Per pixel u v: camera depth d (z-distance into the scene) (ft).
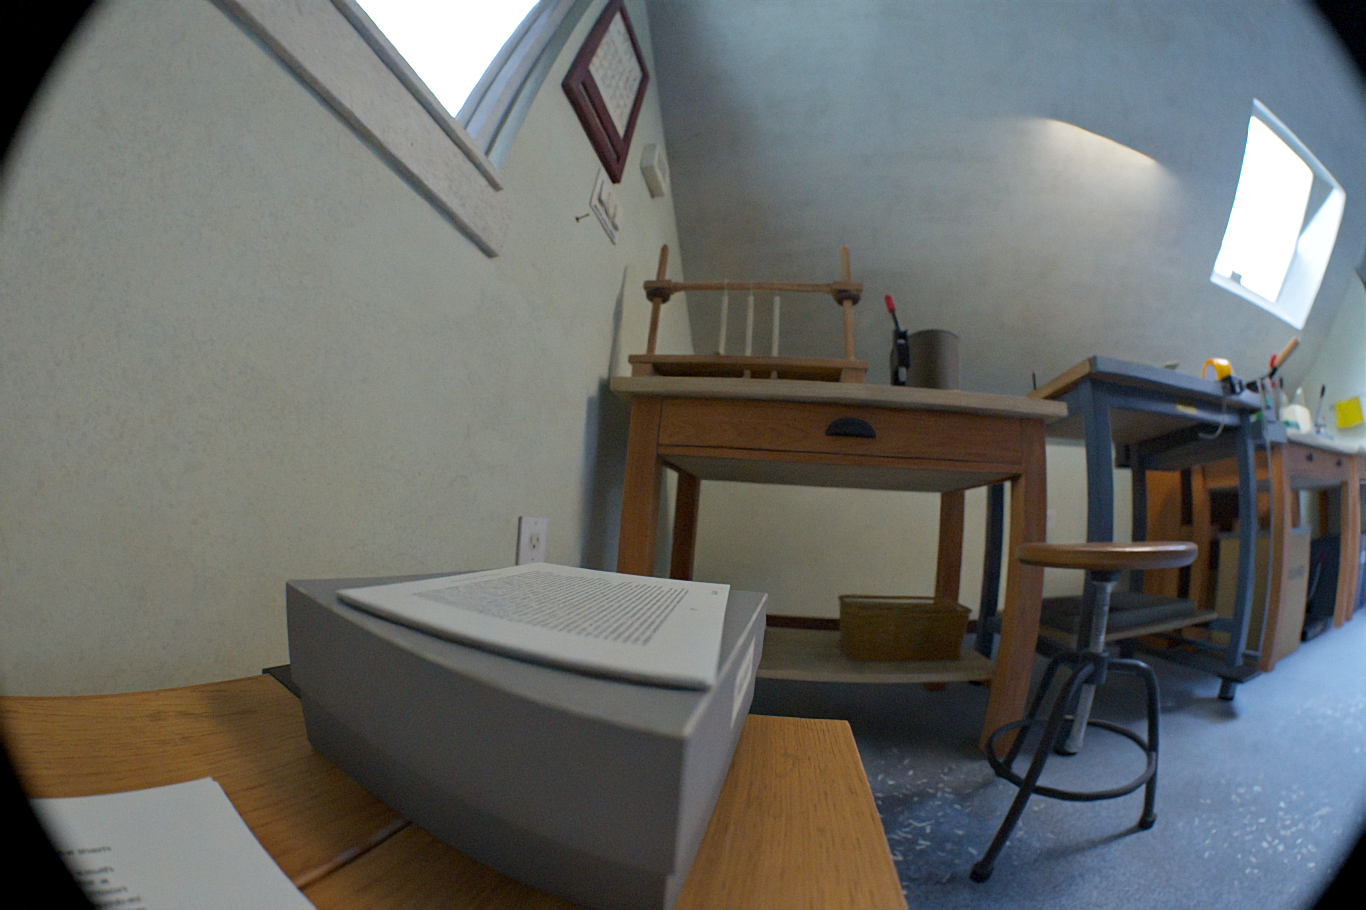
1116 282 3.942
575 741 0.308
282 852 0.176
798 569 6.718
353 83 0.752
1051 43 2.197
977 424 2.649
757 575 6.810
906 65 3.003
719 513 7.076
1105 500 2.237
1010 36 2.347
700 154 4.207
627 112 2.983
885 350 5.710
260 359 0.777
